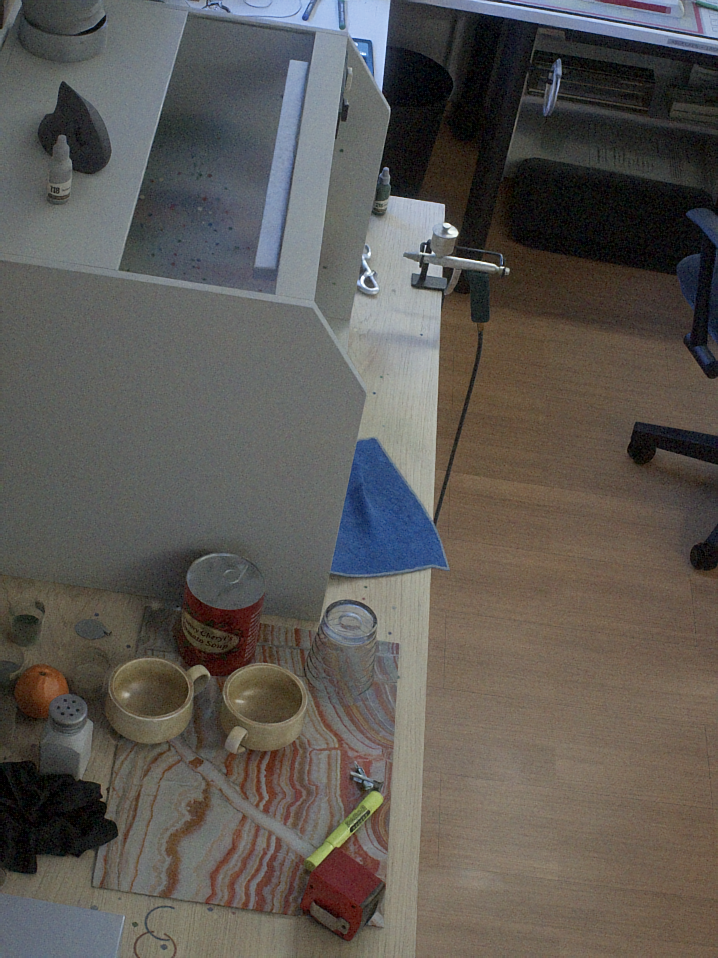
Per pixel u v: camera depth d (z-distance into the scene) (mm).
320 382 1948
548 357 4060
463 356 4015
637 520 3712
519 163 4547
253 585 2060
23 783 1887
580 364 4060
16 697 1997
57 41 2143
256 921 1864
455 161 4591
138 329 1914
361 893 1825
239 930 1853
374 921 1884
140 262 2556
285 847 1935
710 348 4181
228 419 1988
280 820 1960
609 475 3800
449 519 3627
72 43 2148
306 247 1960
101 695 2051
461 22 4554
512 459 3789
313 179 2058
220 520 2086
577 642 3435
